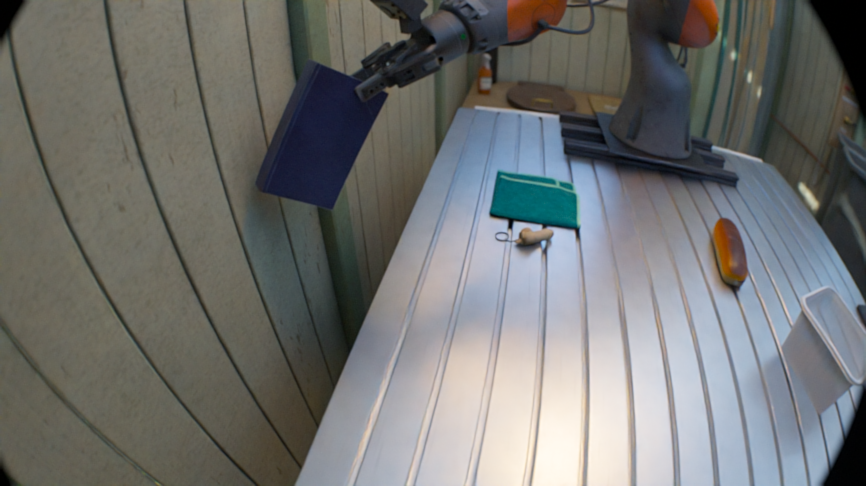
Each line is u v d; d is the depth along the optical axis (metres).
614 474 0.379
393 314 0.585
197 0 0.353
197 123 0.415
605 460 0.395
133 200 0.342
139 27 0.289
